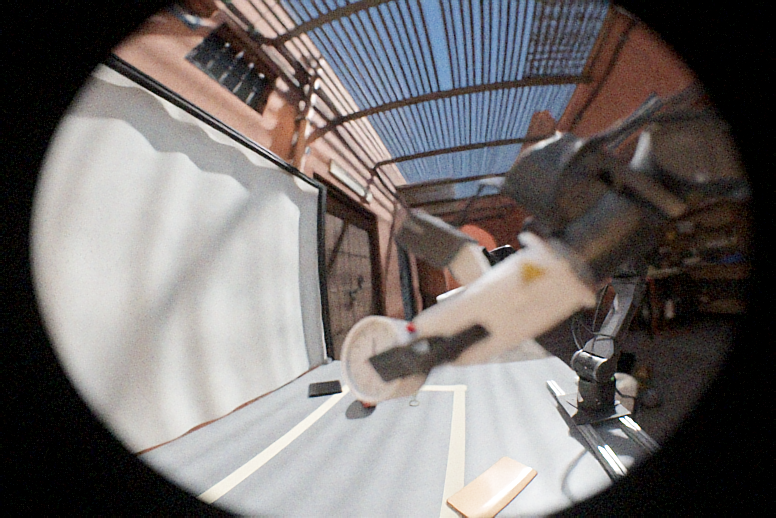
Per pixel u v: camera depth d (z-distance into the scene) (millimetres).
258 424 356
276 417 399
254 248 653
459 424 365
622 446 165
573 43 1132
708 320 1149
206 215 495
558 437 248
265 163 738
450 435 329
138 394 222
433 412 430
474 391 511
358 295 2242
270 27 1012
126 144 277
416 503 160
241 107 939
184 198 434
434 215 6839
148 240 337
